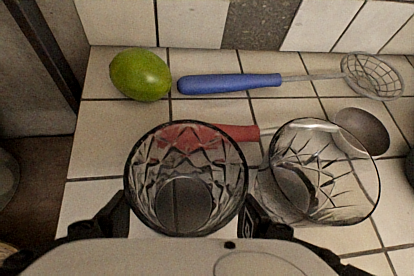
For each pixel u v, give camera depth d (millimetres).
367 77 355
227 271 66
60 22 287
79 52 328
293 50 358
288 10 302
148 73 235
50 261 69
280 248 85
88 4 259
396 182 273
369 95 307
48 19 282
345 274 96
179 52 328
